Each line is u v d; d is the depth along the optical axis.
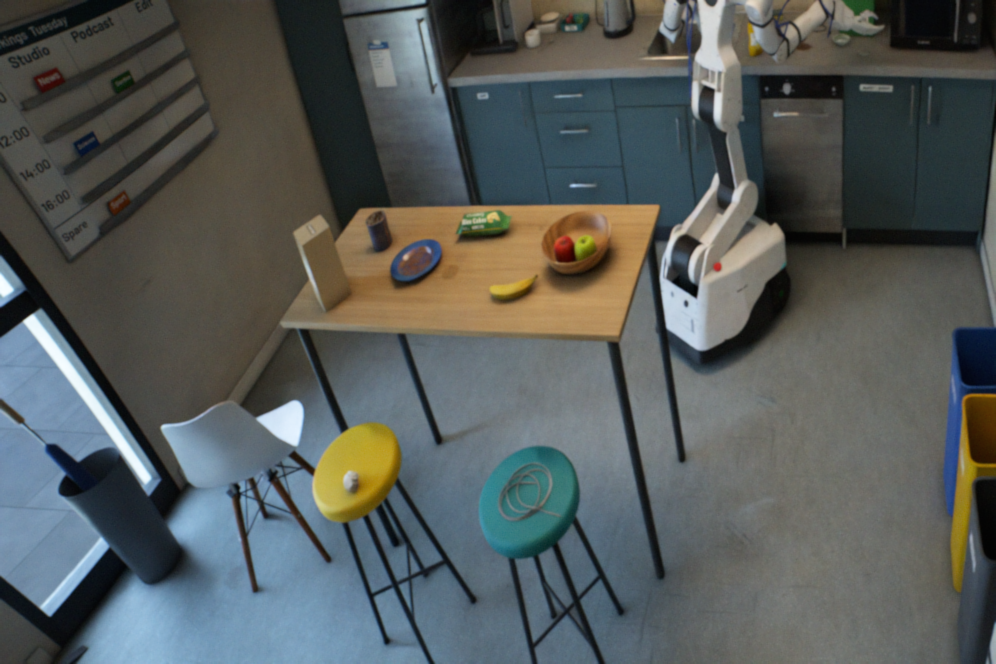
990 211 3.887
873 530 2.874
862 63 3.583
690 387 3.409
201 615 2.419
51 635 2.256
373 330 2.115
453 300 2.194
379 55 3.489
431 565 2.424
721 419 3.275
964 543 2.519
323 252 2.090
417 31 3.430
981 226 4.031
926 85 3.640
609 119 3.766
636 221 2.484
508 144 3.841
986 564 2.073
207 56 2.962
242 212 3.256
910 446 3.169
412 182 3.873
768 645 2.533
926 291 3.892
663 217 4.054
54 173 2.257
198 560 2.590
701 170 3.906
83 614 2.365
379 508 2.618
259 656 2.330
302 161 3.745
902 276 3.979
